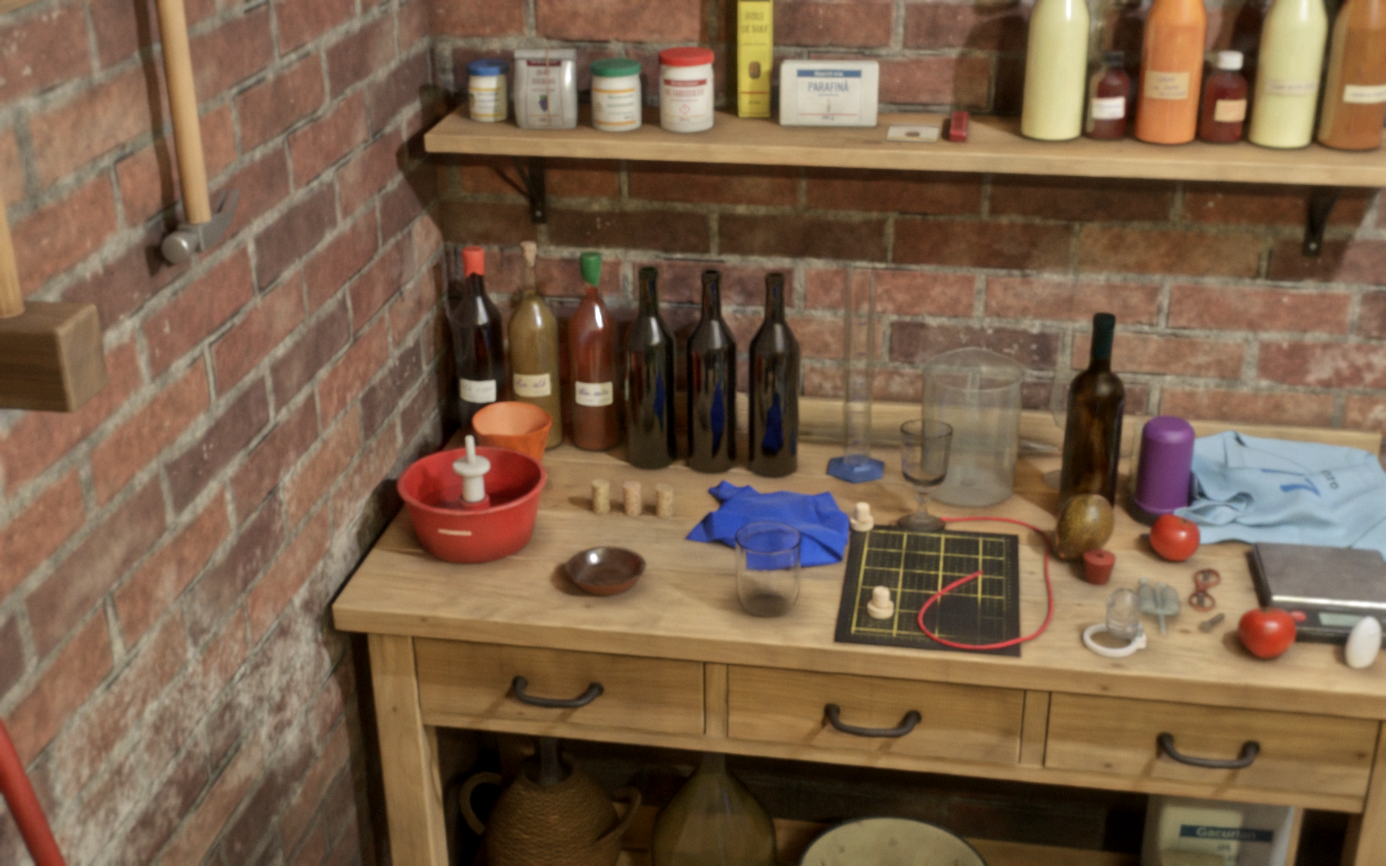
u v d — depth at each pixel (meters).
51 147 1.409
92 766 1.541
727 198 2.380
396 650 2.106
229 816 1.851
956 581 2.088
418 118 2.336
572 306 2.494
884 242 2.366
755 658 1.981
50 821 1.476
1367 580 2.034
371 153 2.163
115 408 1.546
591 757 2.838
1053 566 2.126
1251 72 2.182
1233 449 2.285
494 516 2.107
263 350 1.864
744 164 2.353
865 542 2.183
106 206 1.504
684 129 2.198
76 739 1.510
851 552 2.159
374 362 2.220
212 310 1.731
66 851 1.502
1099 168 2.067
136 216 1.560
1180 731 1.961
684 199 2.392
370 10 2.130
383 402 2.261
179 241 1.567
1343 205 2.233
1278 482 2.210
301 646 2.031
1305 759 1.947
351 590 2.092
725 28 2.277
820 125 2.215
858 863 2.581
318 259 2.005
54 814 1.483
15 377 1.231
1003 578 2.093
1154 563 2.130
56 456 1.450
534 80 2.204
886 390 2.459
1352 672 1.896
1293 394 2.355
